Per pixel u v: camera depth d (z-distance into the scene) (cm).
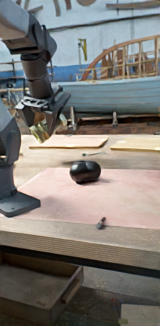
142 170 75.5
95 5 1082.3
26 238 49.1
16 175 79.2
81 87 510.1
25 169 84.1
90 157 91.7
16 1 1185.4
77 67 1158.5
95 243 44.5
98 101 520.9
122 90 499.8
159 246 42.0
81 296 118.4
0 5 58.7
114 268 49.0
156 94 498.5
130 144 99.7
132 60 1078.0
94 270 133.7
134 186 65.1
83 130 534.1
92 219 51.4
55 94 80.6
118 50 1086.5
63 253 47.1
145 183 66.4
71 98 528.5
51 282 126.4
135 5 1024.8
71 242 46.1
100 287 122.7
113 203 57.2
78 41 1076.9
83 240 45.3
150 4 1007.4
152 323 101.8
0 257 140.8
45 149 106.9
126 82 489.5
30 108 84.8
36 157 96.5
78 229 48.5
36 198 59.5
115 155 91.8
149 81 487.6
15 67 1255.0
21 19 64.5
